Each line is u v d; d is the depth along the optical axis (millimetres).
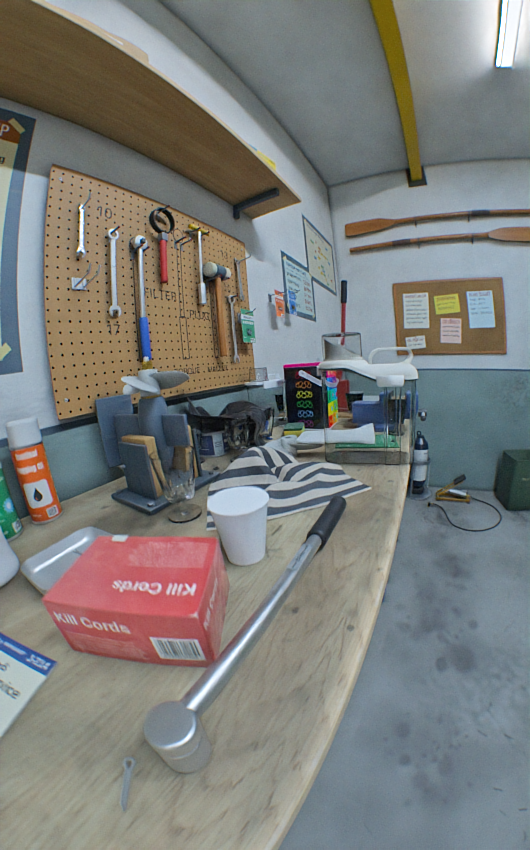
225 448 789
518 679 599
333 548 338
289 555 333
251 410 735
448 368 2027
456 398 2048
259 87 947
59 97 281
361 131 1320
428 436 2234
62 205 419
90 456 587
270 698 155
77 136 397
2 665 138
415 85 847
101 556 231
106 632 170
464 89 779
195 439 577
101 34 177
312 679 168
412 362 2164
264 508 311
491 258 1625
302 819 344
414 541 1598
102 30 189
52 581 264
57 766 79
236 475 554
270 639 211
